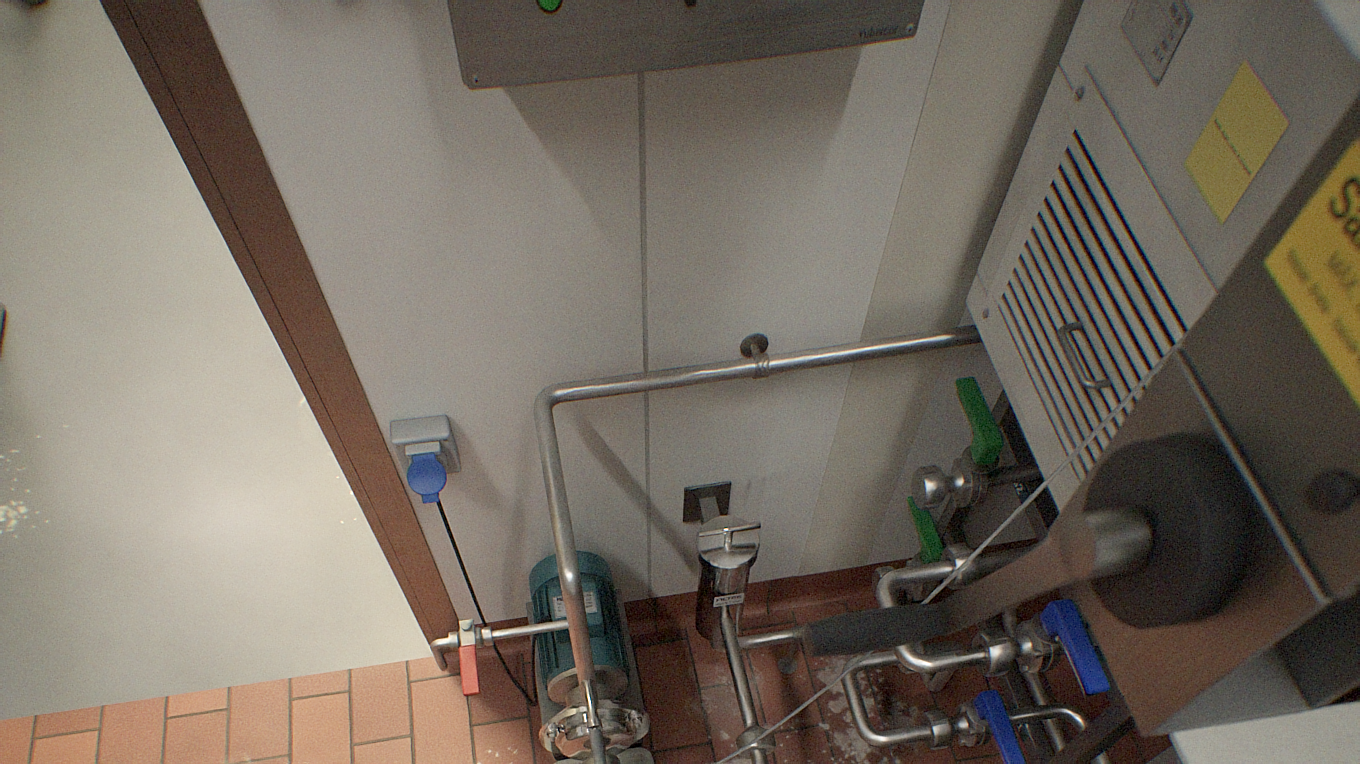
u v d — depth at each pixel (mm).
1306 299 378
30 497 1977
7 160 2433
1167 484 434
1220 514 416
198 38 809
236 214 944
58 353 2155
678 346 1199
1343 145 357
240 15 802
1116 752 1727
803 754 1722
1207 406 435
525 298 1091
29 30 2661
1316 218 370
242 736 1736
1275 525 406
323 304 1050
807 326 1210
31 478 1998
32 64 2600
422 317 1091
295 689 1780
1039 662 1163
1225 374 424
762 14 765
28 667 1799
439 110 890
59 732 1740
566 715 1340
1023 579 530
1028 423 1064
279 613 1856
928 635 650
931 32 913
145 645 1822
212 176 910
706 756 1720
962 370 1343
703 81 910
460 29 735
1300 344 384
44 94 2548
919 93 963
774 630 1842
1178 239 794
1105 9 857
